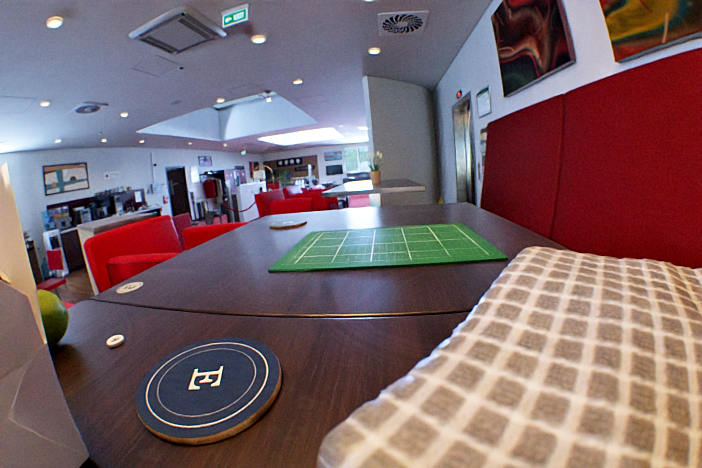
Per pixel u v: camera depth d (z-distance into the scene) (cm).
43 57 122.8
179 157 859.9
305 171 1561.9
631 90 66.7
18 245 6.8
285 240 50.8
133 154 646.1
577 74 109.9
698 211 41.2
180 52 229.3
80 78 195.4
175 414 11.0
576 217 114.1
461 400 5.4
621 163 79.7
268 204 208.4
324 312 22.9
